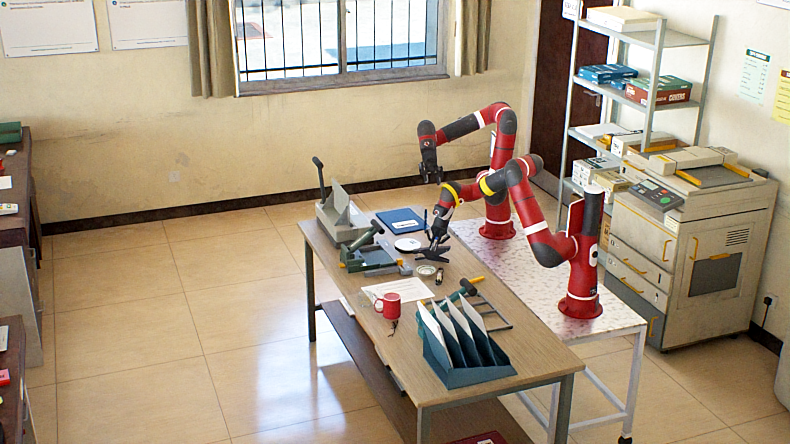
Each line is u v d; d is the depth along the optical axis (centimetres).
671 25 540.0
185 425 429.6
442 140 440.3
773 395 457.9
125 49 600.9
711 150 481.7
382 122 697.3
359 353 445.7
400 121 702.9
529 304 401.1
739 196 459.1
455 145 731.2
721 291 483.5
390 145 708.3
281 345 498.6
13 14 566.2
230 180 669.0
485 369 333.3
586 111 645.5
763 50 471.0
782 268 480.9
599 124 597.5
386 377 425.9
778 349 491.8
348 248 422.4
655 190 459.7
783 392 442.5
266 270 585.3
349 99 678.7
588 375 438.8
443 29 693.4
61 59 588.9
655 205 448.9
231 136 655.2
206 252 610.0
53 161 614.0
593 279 386.6
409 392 330.2
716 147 486.5
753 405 449.5
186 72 623.6
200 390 457.1
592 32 623.2
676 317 478.4
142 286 562.7
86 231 640.7
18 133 562.2
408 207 492.6
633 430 429.4
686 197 446.0
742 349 499.4
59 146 611.4
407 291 402.2
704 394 458.1
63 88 596.9
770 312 494.6
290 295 553.5
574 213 372.0
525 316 382.6
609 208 563.2
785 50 456.4
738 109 495.4
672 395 457.0
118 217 647.1
